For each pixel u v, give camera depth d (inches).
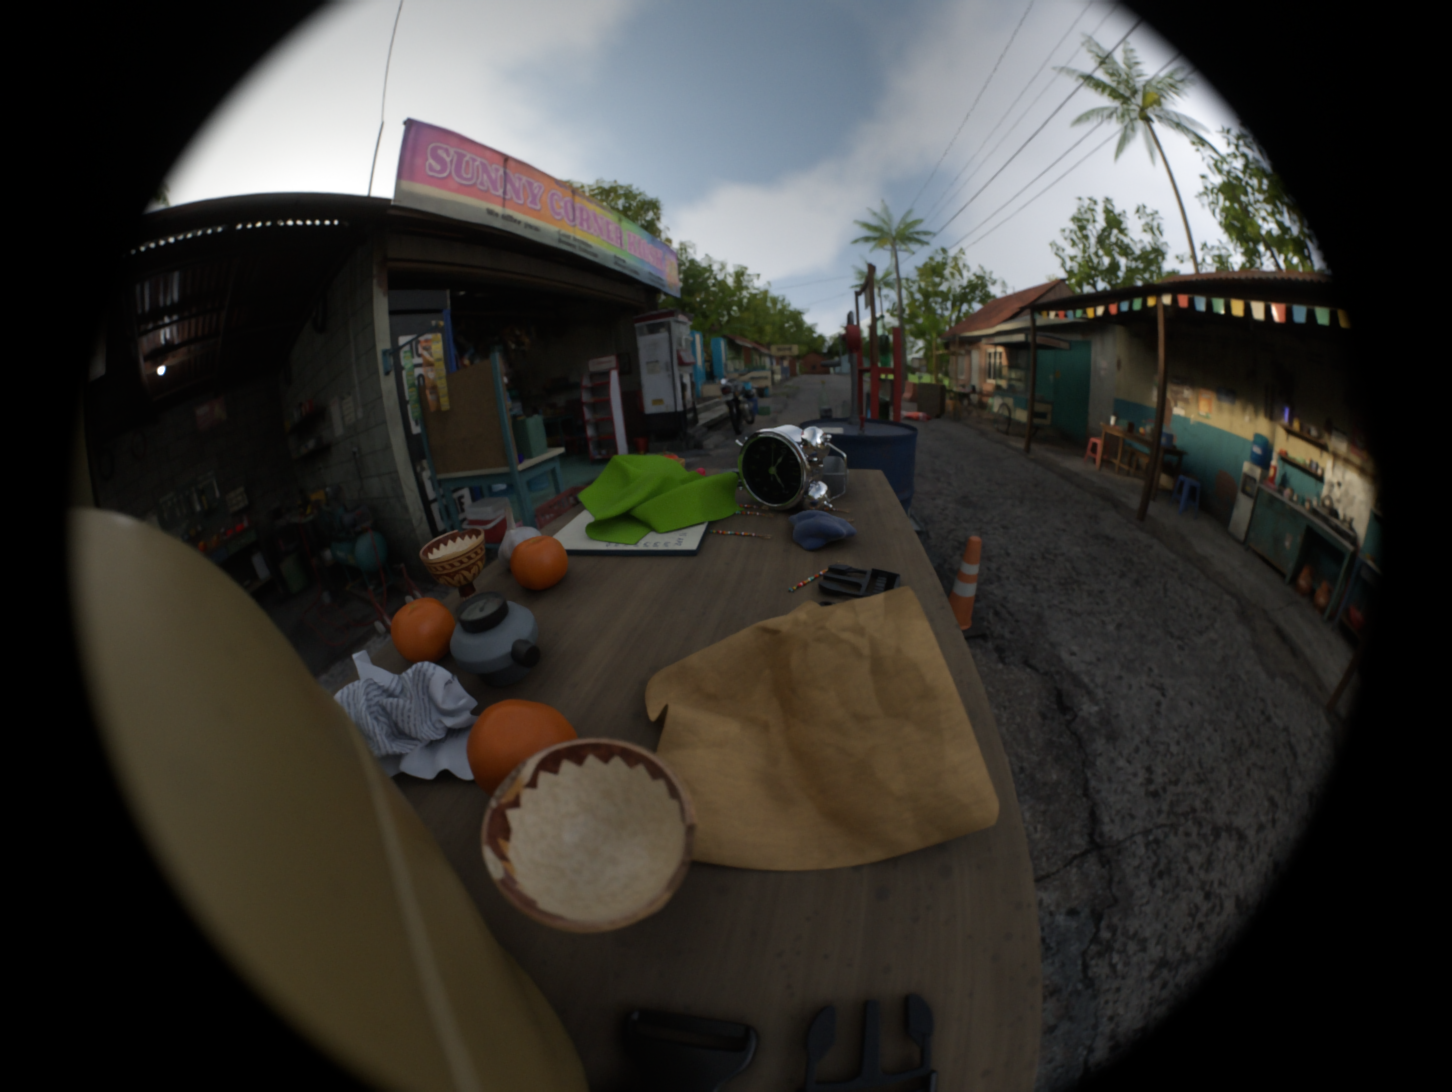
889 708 5.67
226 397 56.85
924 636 6.13
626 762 4.87
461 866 4.41
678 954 3.51
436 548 12.95
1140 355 125.38
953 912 3.40
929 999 2.02
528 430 78.10
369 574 93.29
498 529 92.08
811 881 4.67
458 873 4.24
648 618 12.62
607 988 2.77
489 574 16.24
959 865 4.21
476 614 9.39
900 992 2.32
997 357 357.72
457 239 81.67
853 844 5.11
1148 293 60.52
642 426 257.22
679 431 222.04
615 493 23.29
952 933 3.03
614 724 8.47
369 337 62.49
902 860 4.68
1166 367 64.53
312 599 83.44
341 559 78.73
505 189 71.30
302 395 81.39
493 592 10.13
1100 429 186.72
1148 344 112.68
